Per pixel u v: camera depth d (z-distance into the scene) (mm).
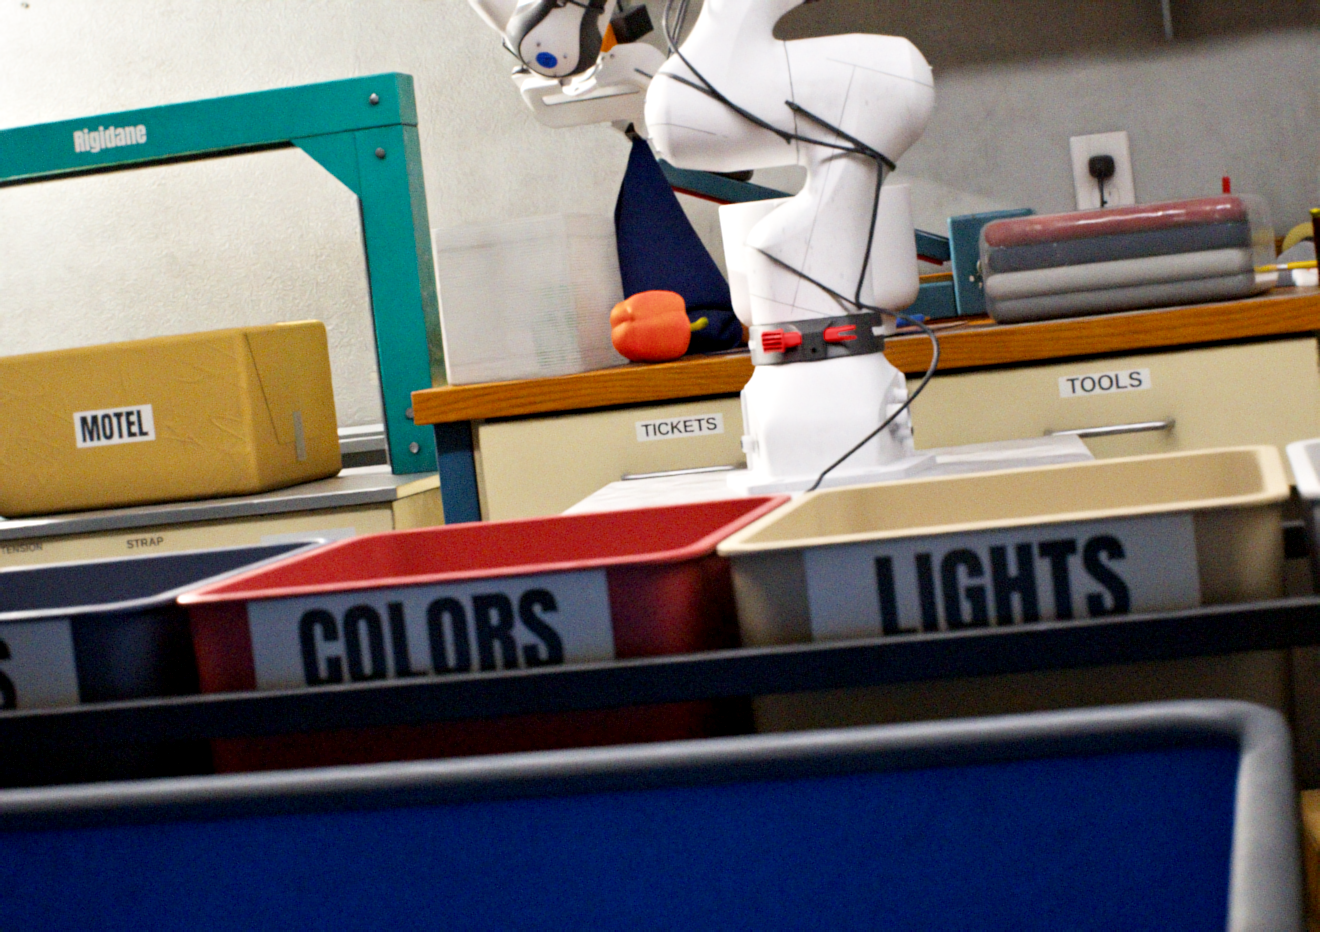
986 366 3295
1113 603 1383
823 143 2373
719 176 3268
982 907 1348
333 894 1423
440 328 3201
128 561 1859
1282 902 904
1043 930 1342
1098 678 1390
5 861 1463
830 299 2387
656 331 2809
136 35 3550
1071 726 1324
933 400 2720
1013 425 2705
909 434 2408
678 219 3080
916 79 2387
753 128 2384
